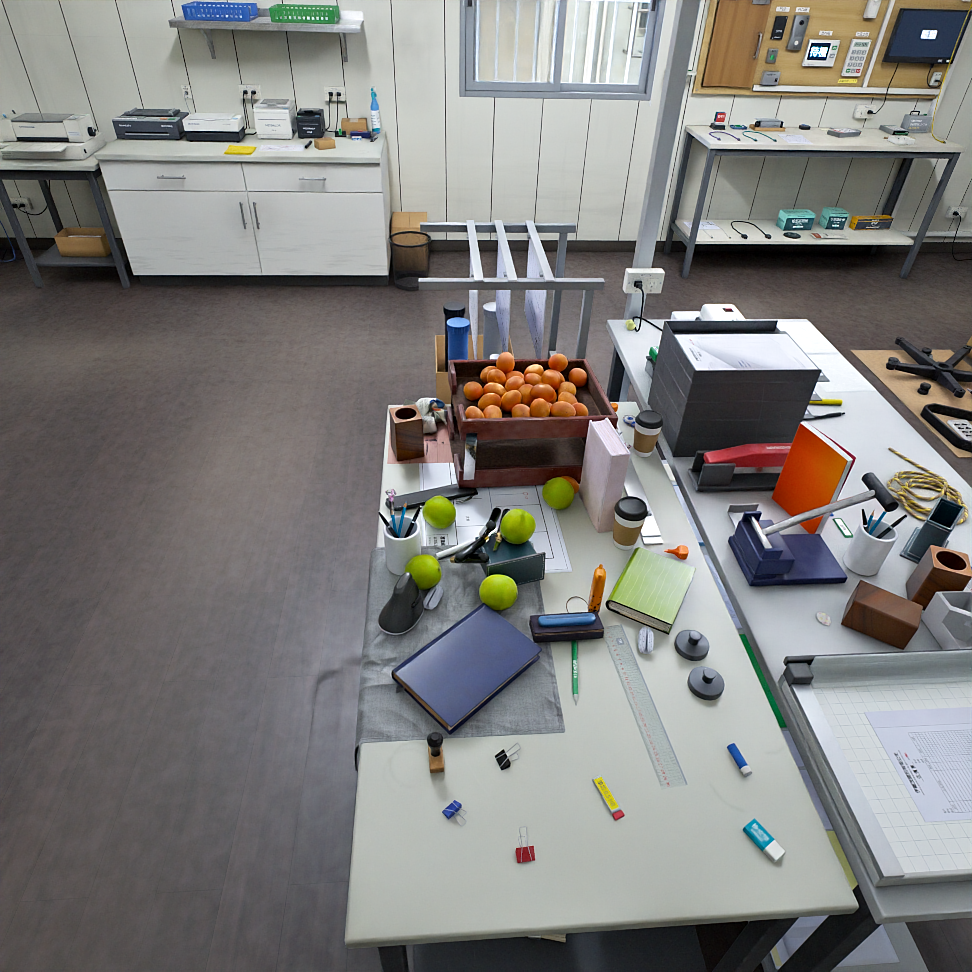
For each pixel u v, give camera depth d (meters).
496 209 4.608
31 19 3.781
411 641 1.217
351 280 4.237
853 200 4.737
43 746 1.836
